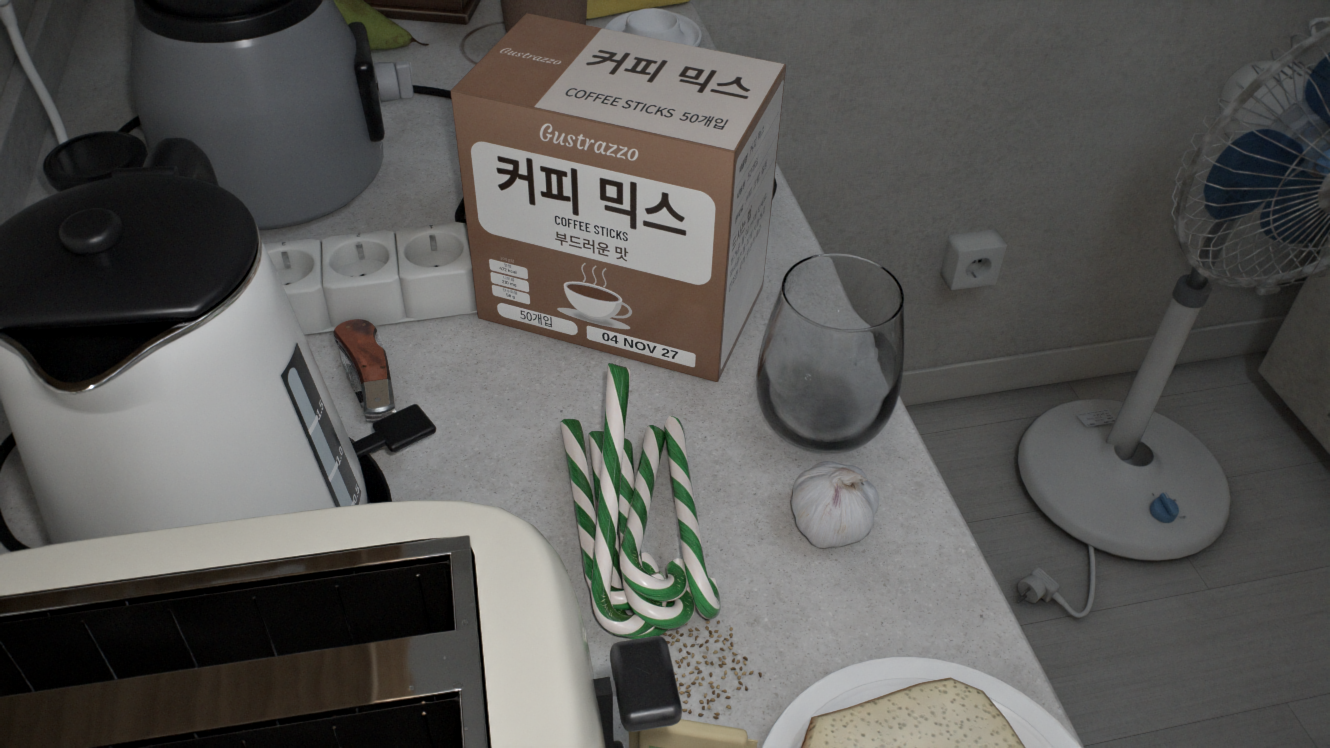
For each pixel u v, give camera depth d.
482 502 0.675
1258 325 2.015
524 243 0.729
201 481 0.506
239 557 0.410
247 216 0.510
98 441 0.476
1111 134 1.646
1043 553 1.731
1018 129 1.601
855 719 0.539
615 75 0.685
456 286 0.774
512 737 0.362
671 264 0.698
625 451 0.688
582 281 0.734
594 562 0.603
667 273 0.704
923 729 0.536
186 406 0.482
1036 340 1.921
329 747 0.381
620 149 0.654
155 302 0.465
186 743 0.364
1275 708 1.550
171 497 0.502
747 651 0.606
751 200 0.704
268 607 0.414
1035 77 1.546
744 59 0.703
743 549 0.654
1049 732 0.557
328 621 0.426
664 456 0.704
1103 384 2.000
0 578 0.401
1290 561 1.730
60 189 0.755
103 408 0.462
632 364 0.763
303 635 0.429
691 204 0.663
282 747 0.376
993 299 1.828
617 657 0.416
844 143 1.550
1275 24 1.576
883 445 0.715
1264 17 1.563
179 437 0.488
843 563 0.649
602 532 0.606
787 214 0.889
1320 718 1.541
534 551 0.415
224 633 0.419
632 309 0.735
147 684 0.372
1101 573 1.706
